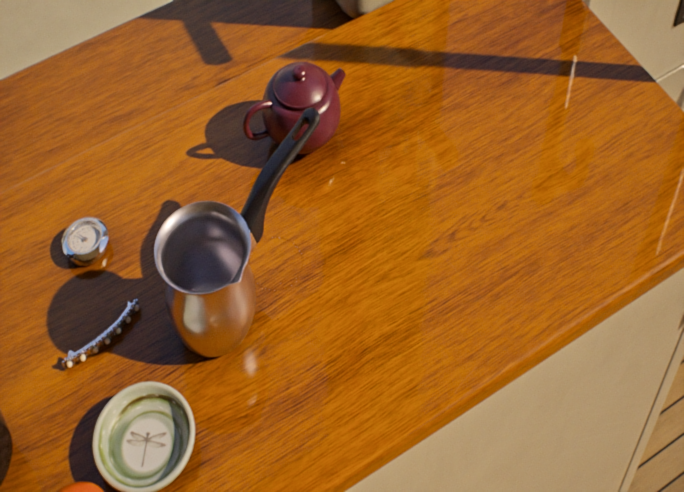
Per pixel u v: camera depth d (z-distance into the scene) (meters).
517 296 0.974
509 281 0.984
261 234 0.937
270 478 0.874
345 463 0.880
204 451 0.889
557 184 1.051
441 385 0.921
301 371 0.932
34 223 1.035
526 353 0.939
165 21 1.292
